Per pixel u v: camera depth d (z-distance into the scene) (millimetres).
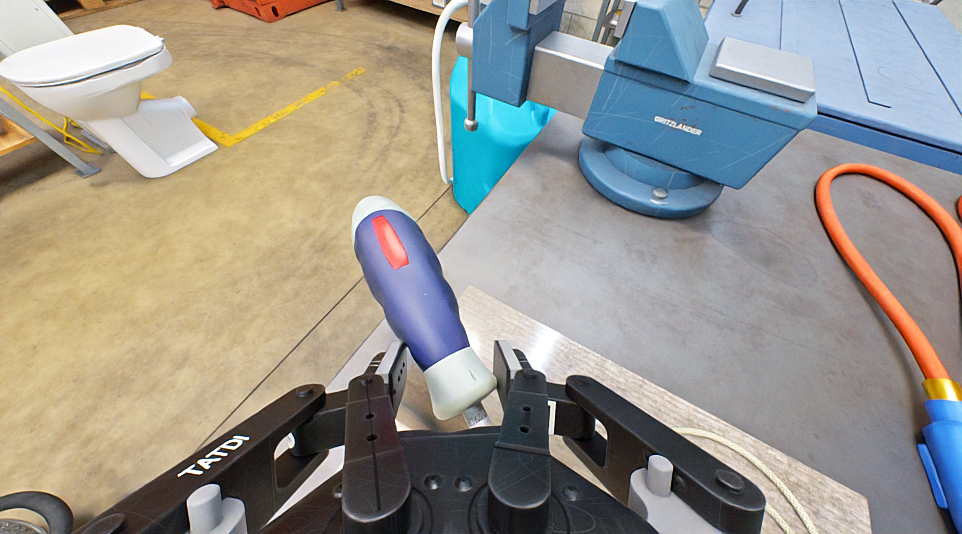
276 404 92
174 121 1524
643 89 272
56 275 1226
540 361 231
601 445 104
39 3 1273
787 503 191
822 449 211
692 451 75
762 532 182
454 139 1264
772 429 216
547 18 305
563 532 55
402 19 2814
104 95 1225
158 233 1364
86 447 922
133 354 1076
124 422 963
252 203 1491
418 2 2527
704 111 261
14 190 1455
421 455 73
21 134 1381
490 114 1025
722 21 624
